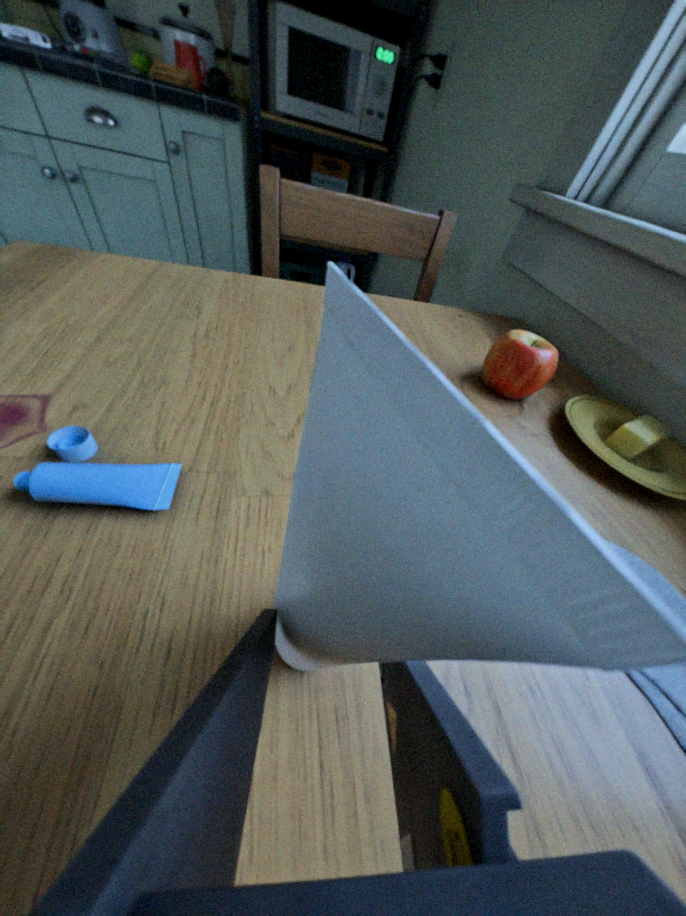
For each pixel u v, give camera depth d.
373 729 0.130
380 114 1.138
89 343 0.261
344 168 1.455
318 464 0.053
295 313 0.378
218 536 0.172
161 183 1.071
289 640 0.094
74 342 0.258
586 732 0.144
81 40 1.005
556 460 0.284
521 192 0.527
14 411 0.199
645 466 0.298
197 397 0.243
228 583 0.157
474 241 0.736
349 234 0.520
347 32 0.981
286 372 0.290
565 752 0.137
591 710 0.151
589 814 0.125
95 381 0.232
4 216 1.080
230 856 0.052
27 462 0.178
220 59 1.127
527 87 0.575
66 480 0.156
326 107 1.107
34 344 0.246
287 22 0.950
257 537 0.176
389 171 1.244
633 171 0.438
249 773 0.065
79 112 0.917
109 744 0.111
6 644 0.123
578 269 0.454
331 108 1.111
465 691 0.146
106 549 0.155
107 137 0.966
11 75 0.844
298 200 0.472
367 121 1.150
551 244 0.501
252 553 0.169
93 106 0.910
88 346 0.258
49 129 0.934
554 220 0.496
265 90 1.296
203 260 1.282
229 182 1.096
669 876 0.117
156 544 0.162
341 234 0.518
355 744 0.125
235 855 0.055
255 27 0.925
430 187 0.968
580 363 0.467
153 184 1.075
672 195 0.392
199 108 0.927
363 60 1.032
